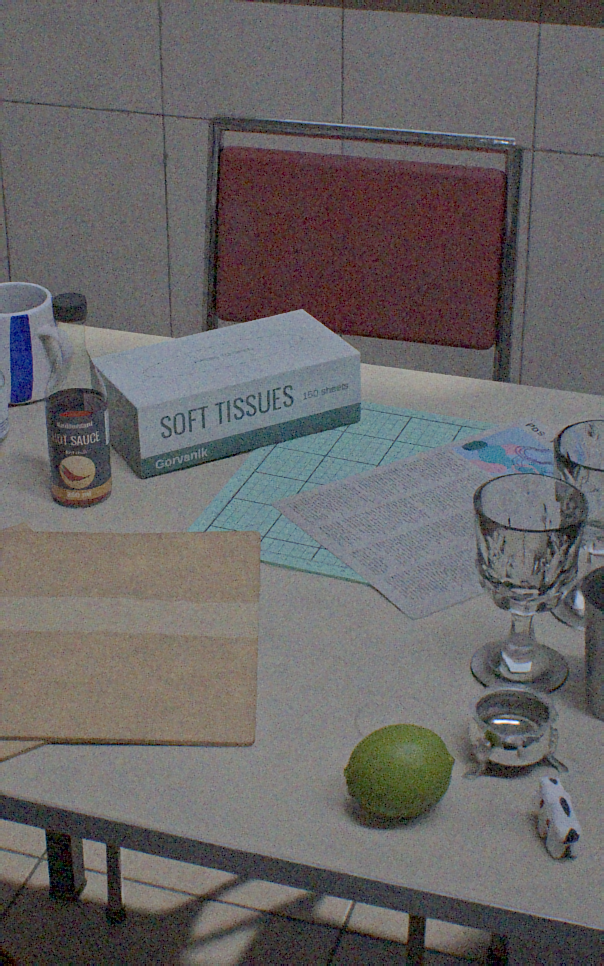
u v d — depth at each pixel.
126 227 2.966
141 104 2.857
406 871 1.131
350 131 2.080
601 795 1.192
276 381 1.616
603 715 1.261
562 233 2.700
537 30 2.578
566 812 1.126
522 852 1.144
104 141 2.910
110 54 2.838
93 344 1.854
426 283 2.095
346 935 2.104
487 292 2.075
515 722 1.249
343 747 1.247
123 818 1.186
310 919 2.130
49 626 1.373
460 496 1.547
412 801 1.149
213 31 2.759
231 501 1.552
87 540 1.491
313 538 1.493
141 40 2.808
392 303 2.115
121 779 1.222
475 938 2.092
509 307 2.084
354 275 2.120
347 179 2.089
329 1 2.671
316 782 1.214
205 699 1.290
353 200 2.094
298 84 2.747
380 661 1.338
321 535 1.496
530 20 2.576
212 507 1.543
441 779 1.154
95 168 2.938
